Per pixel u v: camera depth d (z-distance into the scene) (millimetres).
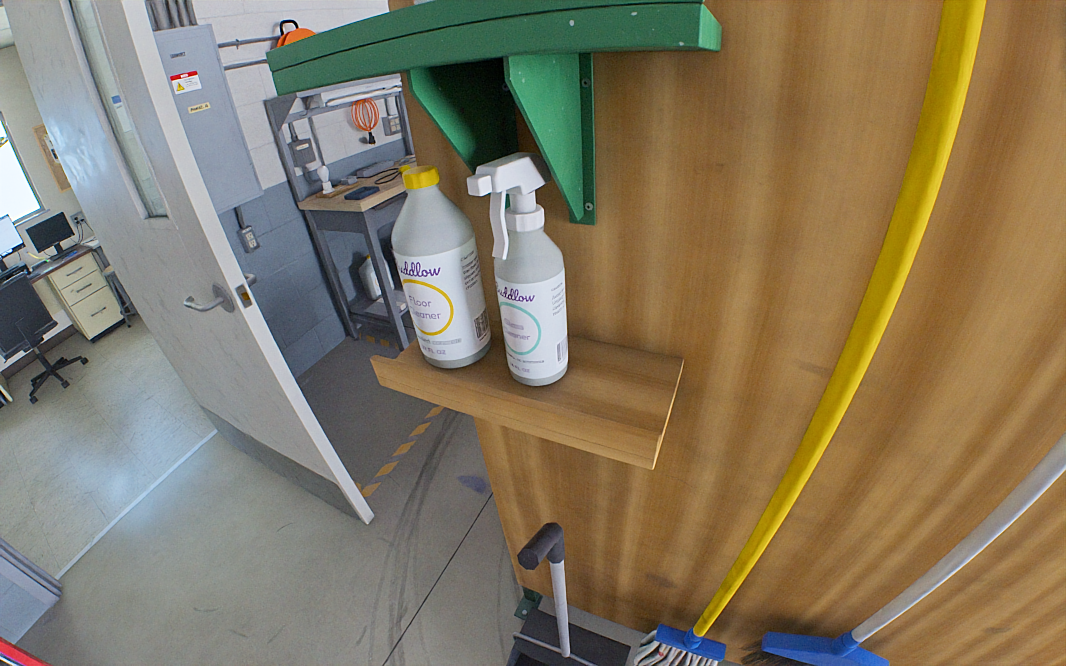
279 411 1177
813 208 316
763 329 399
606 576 868
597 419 366
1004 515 314
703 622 663
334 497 1451
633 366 458
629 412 403
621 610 955
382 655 1104
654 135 341
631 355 473
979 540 343
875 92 247
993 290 273
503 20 195
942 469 383
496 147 385
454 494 1587
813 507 501
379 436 1856
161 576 1273
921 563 469
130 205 898
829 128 277
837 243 322
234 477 1680
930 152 200
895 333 337
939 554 446
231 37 1457
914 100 236
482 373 467
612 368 458
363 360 2336
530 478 750
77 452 1805
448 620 1194
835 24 234
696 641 722
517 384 448
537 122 285
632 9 169
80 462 1744
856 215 302
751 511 556
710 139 323
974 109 217
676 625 887
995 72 197
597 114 351
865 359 293
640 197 380
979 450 349
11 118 2126
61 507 1496
